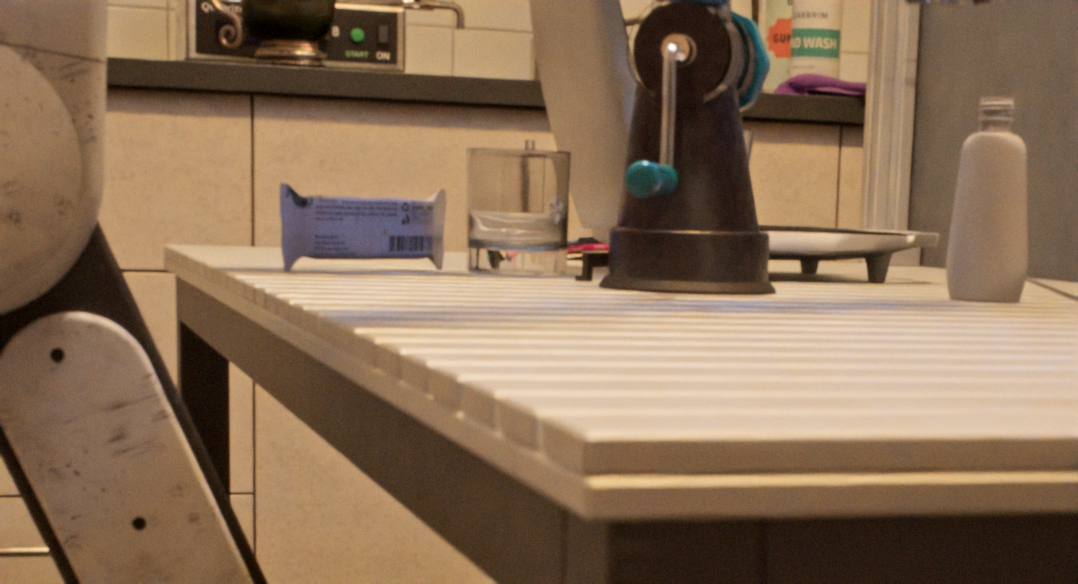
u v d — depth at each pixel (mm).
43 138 998
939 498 561
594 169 1573
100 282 1064
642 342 863
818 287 1484
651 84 1291
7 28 983
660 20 1283
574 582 577
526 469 586
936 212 2053
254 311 1220
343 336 899
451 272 1508
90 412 1064
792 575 561
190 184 2234
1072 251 1803
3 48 984
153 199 2225
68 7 991
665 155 1262
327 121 2268
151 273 2240
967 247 1345
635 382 676
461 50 2873
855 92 2514
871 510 554
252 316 1231
